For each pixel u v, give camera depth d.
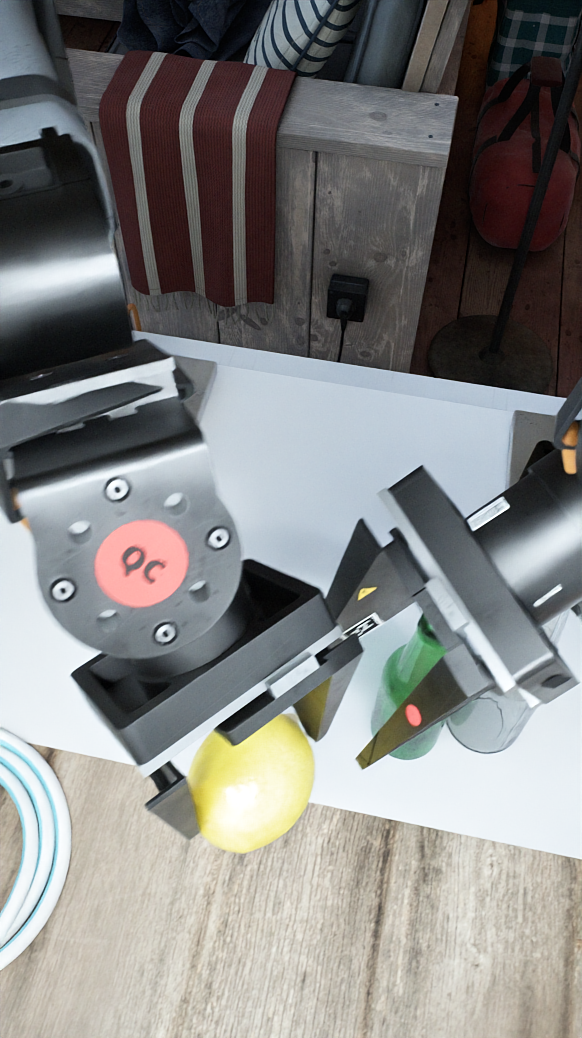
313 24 1.438
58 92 0.330
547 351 1.956
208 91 1.438
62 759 0.677
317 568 0.771
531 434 0.831
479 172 2.028
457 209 2.250
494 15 2.759
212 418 0.862
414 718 0.362
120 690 0.382
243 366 0.903
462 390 0.887
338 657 0.367
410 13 1.372
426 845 0.644
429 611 0.343
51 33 0.420
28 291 0.278
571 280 2.110
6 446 0.263
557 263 2.142
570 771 0.675
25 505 0.238
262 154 1.425
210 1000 0.589
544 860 0.639
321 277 1.648
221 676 0.341
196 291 1.705
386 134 1.399
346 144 1.397
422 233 1.517
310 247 1.592
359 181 1.456
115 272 0.284
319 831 0.649
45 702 0.703
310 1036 0.578
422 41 1.390
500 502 0.359
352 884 0.630
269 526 0.794
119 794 0.663
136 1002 0.588
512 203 1.986
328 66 1.863
